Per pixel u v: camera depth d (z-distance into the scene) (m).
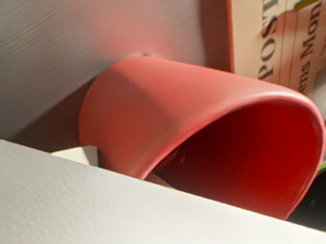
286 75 0.184
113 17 0.119
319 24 0.166
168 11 0.127
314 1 0.147
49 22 0.111
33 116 0.134
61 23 0.112
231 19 0.140
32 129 0.139
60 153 0.076
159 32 0.132
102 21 0.118
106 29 0.121
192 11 0.131
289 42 0.166
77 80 0.131
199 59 0.151
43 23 0.110
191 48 0.144
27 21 0.107
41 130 0.141
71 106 0.139
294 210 2.512
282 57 0.172
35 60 0.118
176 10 0.128
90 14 0.115
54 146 0.151
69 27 0.115
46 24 0.111
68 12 0.111
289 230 0.056
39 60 0.118
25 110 0.131
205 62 0.154
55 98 0.133
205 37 0.144
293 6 0.150
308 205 2.323
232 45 0.151
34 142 0.144
